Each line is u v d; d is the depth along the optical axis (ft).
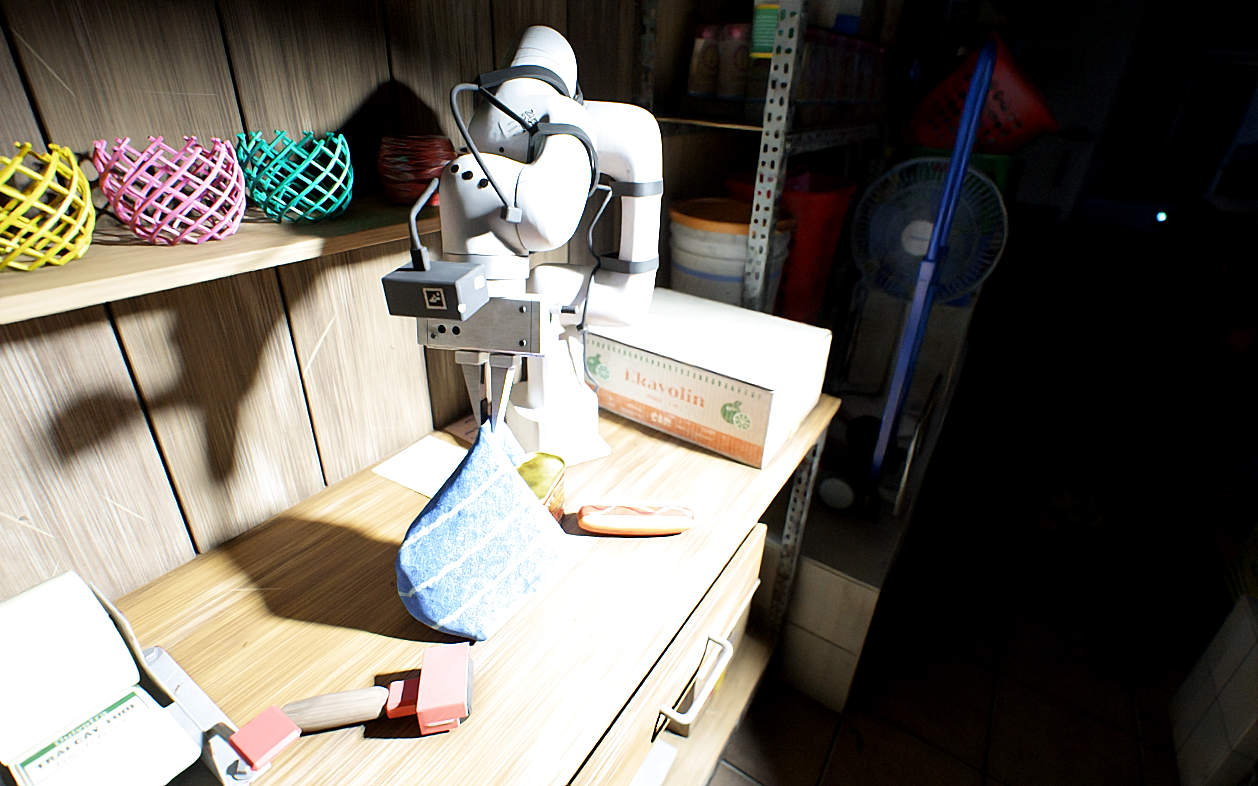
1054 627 5.505
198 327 2.037
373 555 2.301
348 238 1.857
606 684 1.871
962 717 4.664
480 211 1.673
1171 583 6.095
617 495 2.706
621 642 2.011
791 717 4.589
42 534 1.832
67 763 1.358
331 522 2.450
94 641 1.425
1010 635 5.396
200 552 2.256
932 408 5.000
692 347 3.096
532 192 1.649
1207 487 7.516
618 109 2.302
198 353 2.059
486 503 1.911
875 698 4.768
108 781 1.324
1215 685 4.257
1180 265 12.145
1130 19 16.070
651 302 3.673
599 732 1.756
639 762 2.182
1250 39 18.481
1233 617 4.308
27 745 1.362
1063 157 17.637
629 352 3.129
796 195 4.440
